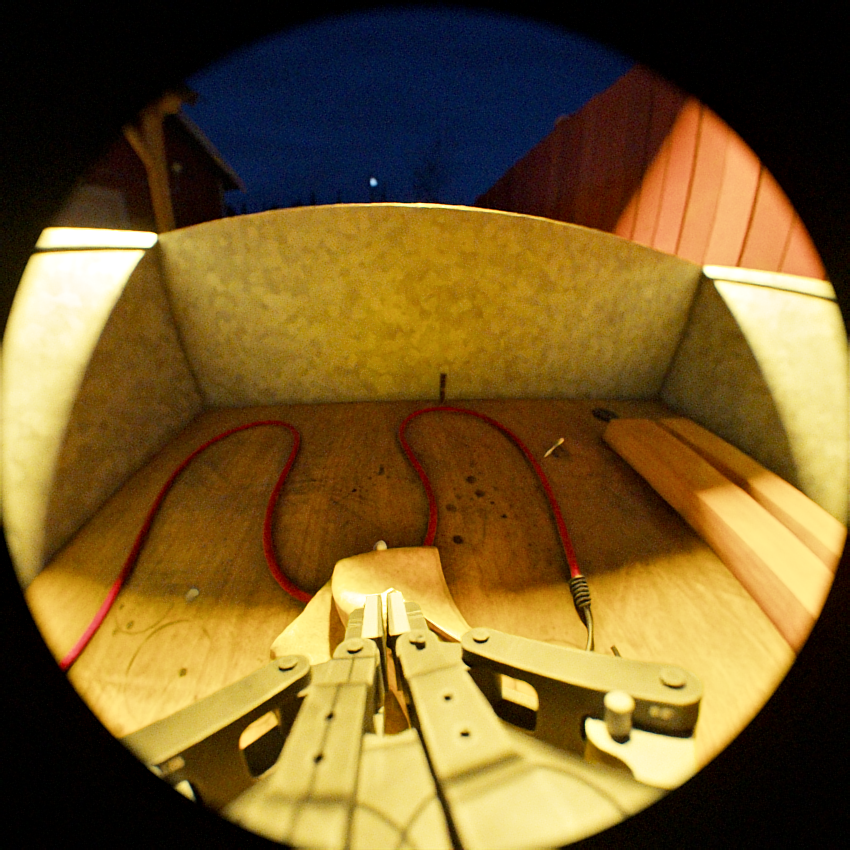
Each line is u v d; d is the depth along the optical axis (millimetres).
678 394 480
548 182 1244
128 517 214
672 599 164
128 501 233
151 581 163
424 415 430
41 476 152
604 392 516
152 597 152
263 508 249
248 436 364
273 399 453
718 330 370
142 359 290
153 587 159
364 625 78
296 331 393
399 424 403
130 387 273
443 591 183
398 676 69
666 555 200
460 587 190
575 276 381
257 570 190
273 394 448
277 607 167
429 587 183
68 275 164
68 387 184
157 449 323
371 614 86
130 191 1786
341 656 59
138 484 258
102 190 1448
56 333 163
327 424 399
